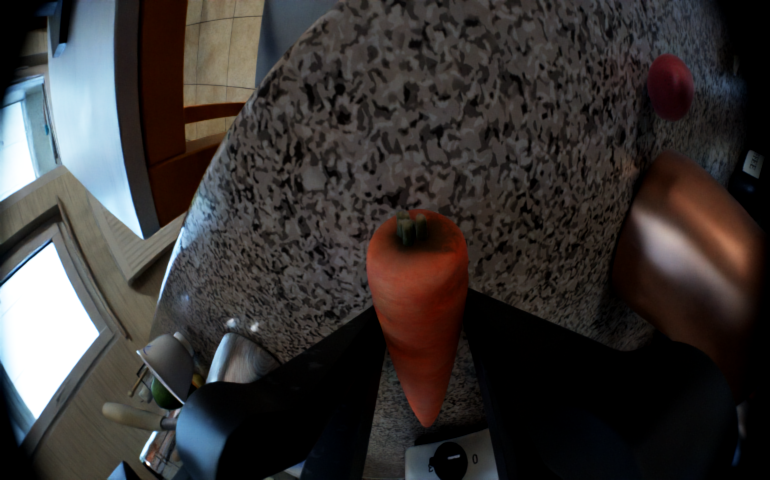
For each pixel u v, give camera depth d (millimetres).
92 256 356
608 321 85
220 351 106
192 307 120
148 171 69
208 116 398
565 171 53
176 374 126
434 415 92
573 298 78
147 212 73
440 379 62
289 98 54
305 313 97
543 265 71
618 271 59
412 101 53
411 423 154
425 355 51
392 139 58
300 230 76
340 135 59
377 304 50
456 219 67
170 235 829
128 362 453
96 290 352
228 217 76
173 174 90
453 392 122
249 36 662
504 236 68
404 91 52
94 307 343
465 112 52
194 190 114
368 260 51
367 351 60
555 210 60
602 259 65
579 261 68
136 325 558
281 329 107
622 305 77
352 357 51
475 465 121
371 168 63
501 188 60
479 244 71
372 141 59
